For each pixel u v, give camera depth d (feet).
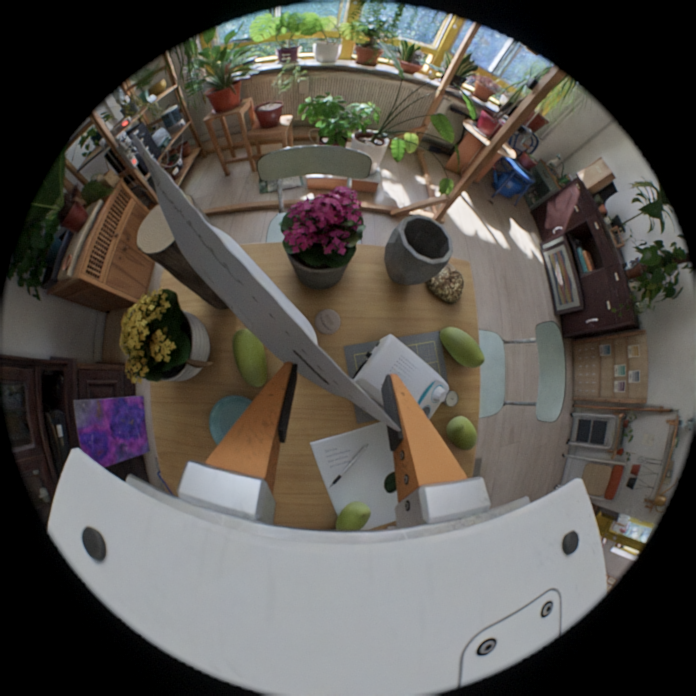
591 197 2.462
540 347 2.193
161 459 1.369
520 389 4.630
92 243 1.525
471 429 1.484
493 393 2.822
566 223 3.939
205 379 1.505
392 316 1.729
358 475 1.593
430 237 1.420
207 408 1.488
